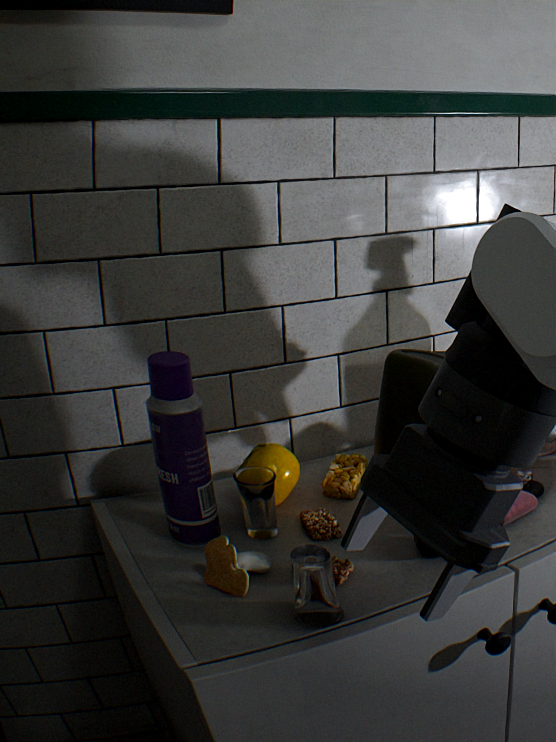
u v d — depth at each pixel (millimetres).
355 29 916
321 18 885
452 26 1011
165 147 766
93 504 677
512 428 444
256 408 844
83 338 705
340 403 921
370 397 950
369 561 652
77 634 659
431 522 447
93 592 685
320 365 901
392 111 945
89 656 664
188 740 568
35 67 666
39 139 671
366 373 945
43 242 677
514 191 1093
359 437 941
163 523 671
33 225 669
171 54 767
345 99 901
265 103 834
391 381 677
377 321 953
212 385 807
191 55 783
